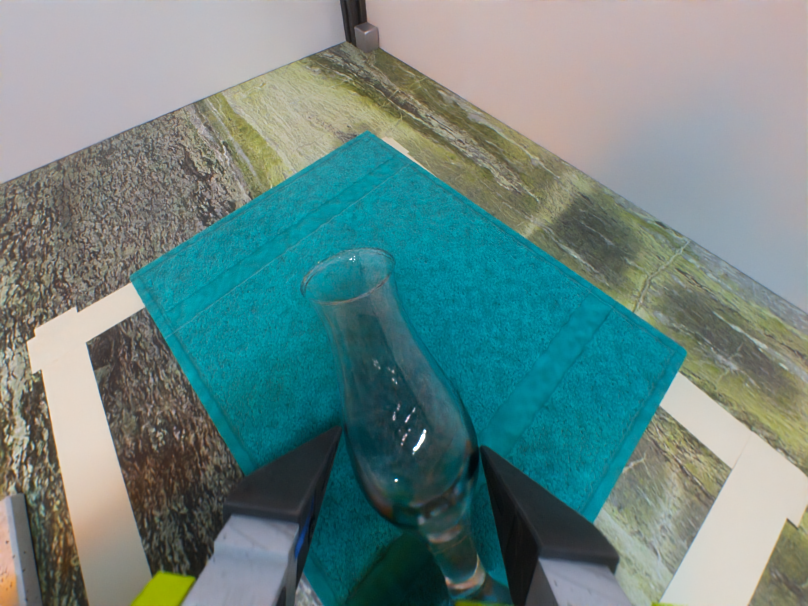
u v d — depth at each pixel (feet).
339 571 0.502
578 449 0.583
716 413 0.620
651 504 0.548
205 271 0.796
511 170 0.982
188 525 0.545
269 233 0.854
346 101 1.189
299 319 0.726
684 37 0.611
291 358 0.680
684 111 0.682
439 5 1.016
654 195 0.843
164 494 0.569
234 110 1.174
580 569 0.255
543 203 0.911
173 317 0.734
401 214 0.881
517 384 0.644
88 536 0.538
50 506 0.561
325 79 1.272
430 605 0.479
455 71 1.134
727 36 0.564
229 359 0.681
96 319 0.748
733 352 0.681
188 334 0.712
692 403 0.630
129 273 0.814
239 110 1.174
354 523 0.533
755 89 0.576
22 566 0.499
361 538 0.523
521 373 0.655
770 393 0.637
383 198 0.913
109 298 0.776
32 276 0.815
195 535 0.538
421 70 1.272
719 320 0.720
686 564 0.505
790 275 0.704
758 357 0.675
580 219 0.878
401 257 0.808
